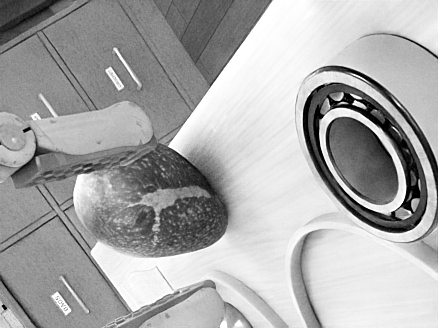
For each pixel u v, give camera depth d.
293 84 0.298
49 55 2.112
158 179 0.406
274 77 0.307
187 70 2.223
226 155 0.399
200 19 2.033
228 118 0.368
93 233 0.428
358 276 0.359
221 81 0.350
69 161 0.163
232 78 0.338
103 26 2.157
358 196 0.266
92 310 2.123
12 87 2.081
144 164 0.405
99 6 2.155
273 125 0.334
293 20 0.272
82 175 0.414
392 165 0.270
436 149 0.218
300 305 0.429
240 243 0.470
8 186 2.069
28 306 2.074
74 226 2.120
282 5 0.272
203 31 2.061
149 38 2.193
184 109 2.216
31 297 2.077
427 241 0.290
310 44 0.272
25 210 2.080
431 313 0.323
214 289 0.183
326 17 0.255
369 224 0.272
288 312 0.477
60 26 2.123
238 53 0.322
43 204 2.094
